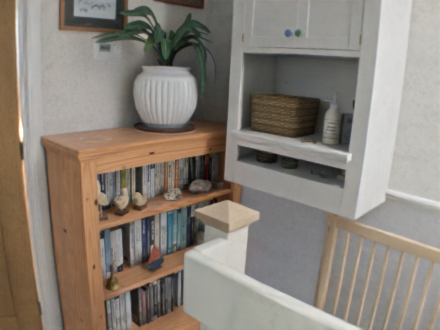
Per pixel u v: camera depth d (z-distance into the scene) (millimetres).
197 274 958
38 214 1552
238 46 1505
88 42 1554
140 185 1727
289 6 1317
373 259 1575
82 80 1577
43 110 1484
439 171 1336
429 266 1411
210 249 1009
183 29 1636
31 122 1446
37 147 1483
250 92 1653
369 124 1204
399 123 1412
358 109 1216
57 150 1399
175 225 1913
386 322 1499
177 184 1869
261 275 2028
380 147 1324
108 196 1603
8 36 1357
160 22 1790
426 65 1303
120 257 1719
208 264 928
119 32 1478
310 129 1557
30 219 1560
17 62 1433
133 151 1452
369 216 1560
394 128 1397
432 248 1322
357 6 1151
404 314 1440
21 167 1515
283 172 1474
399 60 1298
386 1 1120
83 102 1605
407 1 1255
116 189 1627
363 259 1608
